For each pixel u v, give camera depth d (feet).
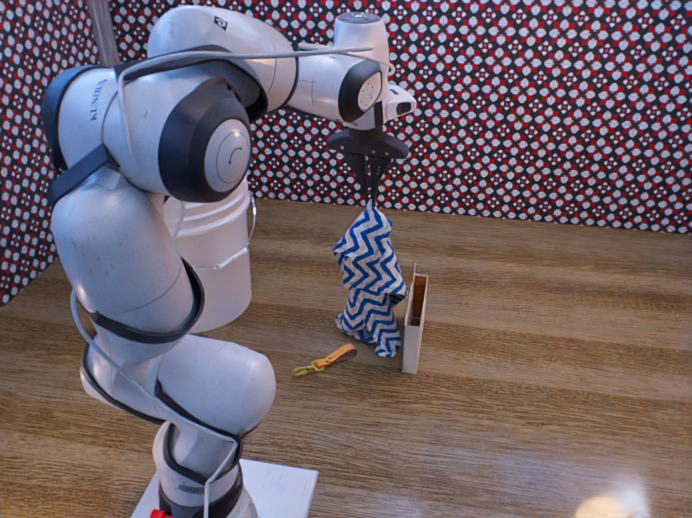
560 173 5.576
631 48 4.885
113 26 5.643
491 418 3.752
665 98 5.041
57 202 1.807
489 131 5.492
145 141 1.702
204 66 1.877
